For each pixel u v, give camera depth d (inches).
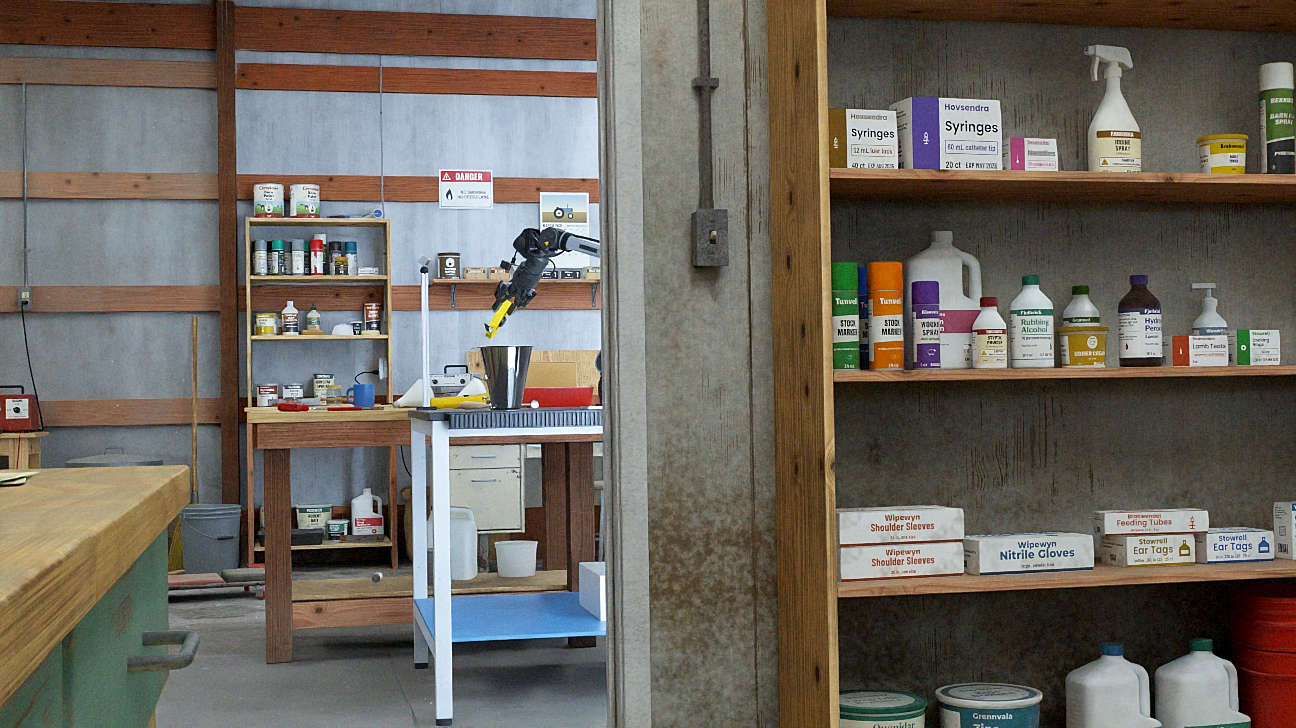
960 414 127.61
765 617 123.77
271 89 352.76
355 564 346.83
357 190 355.64
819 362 113.57
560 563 250.50
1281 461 133.59
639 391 121.53
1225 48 133.39
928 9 124.27
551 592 228.69
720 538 123.16
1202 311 132.37
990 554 118.15
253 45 350.09
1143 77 131.72
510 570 241.58
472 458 312.93
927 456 126.93
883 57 126.93
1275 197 129.65
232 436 343.34
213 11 348.45
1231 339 123.82
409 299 357.52
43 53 343.73
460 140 362.30
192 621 262.19
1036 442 128.93
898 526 116.97
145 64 346.64
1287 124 126.55
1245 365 119.96
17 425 330.15
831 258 125.62
